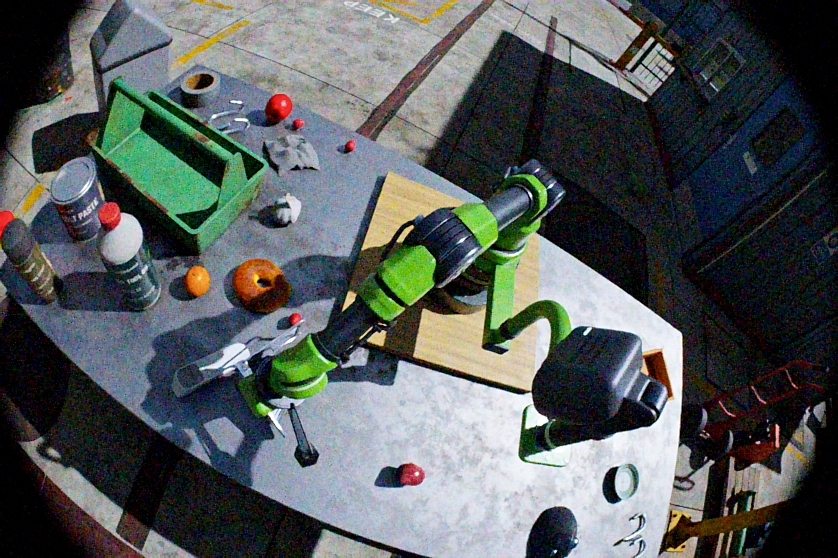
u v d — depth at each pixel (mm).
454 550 582
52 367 1026
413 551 560
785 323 2701
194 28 2188
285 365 403
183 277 634
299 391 403
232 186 621
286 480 551
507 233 637
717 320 2863
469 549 590
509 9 4506
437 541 582
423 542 574
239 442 551
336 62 2458
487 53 3353
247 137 825
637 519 726
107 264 433
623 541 674
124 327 548
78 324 506
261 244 723
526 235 636
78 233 539
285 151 804
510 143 2685
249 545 1087
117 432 1070
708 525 1474
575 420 265
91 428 1021
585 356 278
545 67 3735
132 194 625
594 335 298
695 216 2990
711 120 3098
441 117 2533
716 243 2595
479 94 2873
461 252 394
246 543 1087
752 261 2450
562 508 665
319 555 1163
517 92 3142
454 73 2907
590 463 758
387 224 826
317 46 2490
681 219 3195
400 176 903
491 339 612
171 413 525
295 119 874
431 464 649
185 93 767
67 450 922
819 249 1943
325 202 820
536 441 355
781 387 3105
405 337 724
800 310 2487
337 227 803
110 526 871
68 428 965
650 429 865
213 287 650
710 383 2429
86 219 531
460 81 2873
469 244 400
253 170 727
